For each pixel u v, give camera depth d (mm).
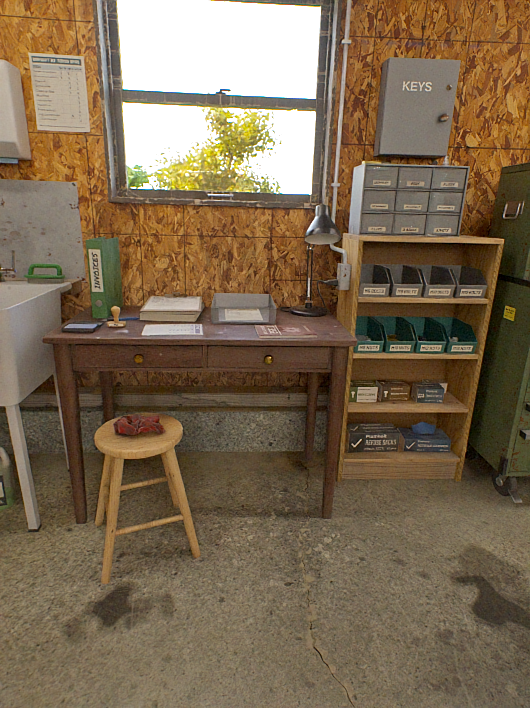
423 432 2160
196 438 2274
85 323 1630
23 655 1247
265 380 2331
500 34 1929
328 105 2014
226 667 1224
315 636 1319
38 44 1839
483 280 1869
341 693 1169
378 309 2112
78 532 1711
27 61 1854
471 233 2169
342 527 1775
